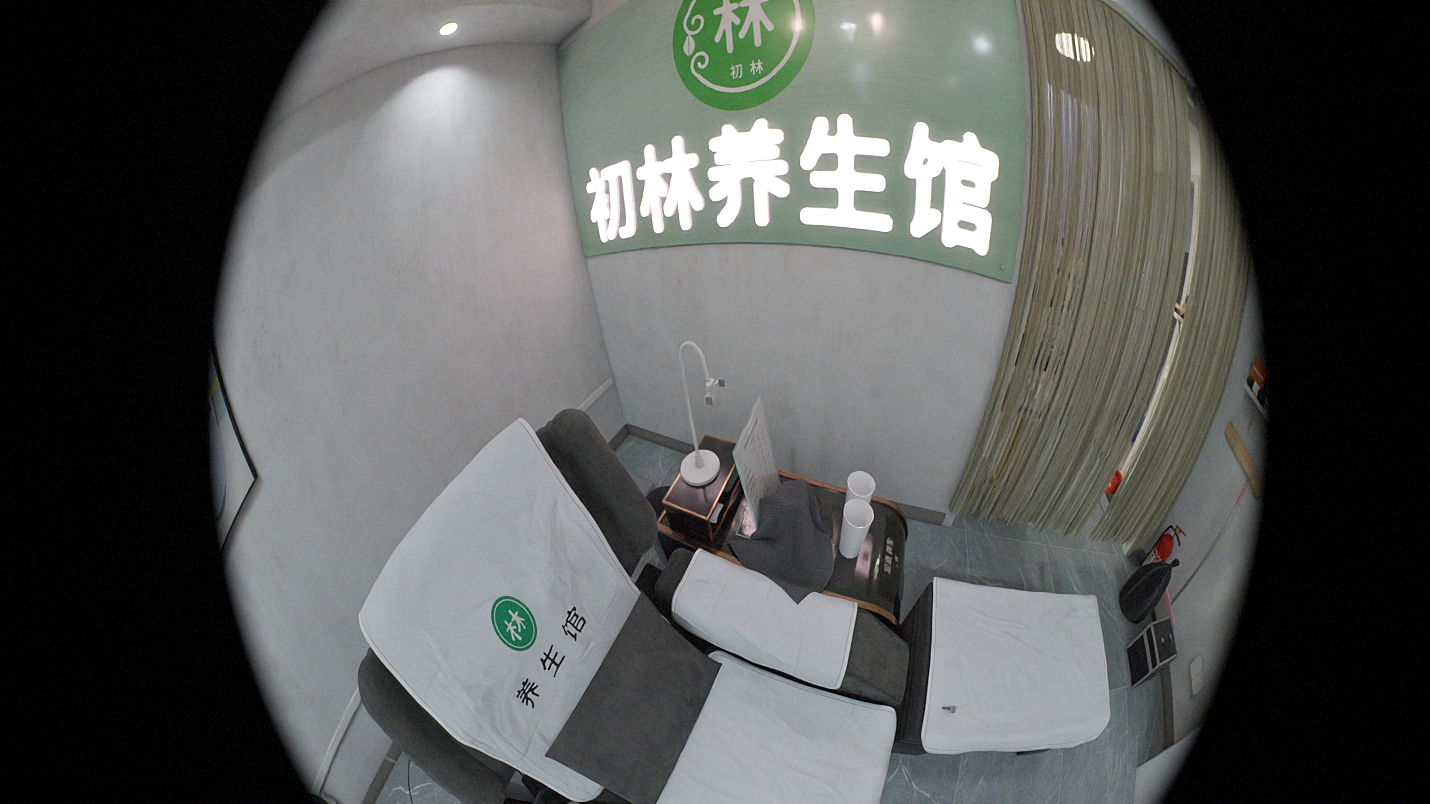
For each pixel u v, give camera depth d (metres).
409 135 0.459
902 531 0.933
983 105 0.522
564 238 1.374
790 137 0.870
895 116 0.689
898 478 1.354
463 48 0.485
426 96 0.449
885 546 0.857
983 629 0.620
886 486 1.408
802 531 0.810
